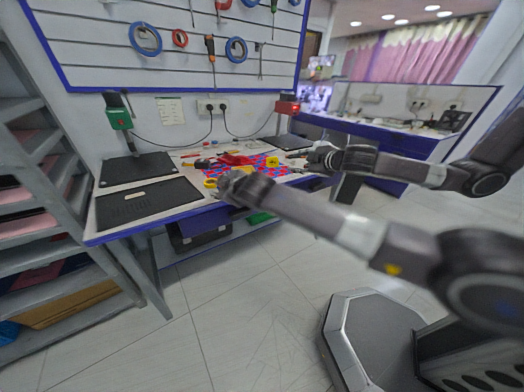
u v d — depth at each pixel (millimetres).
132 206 568
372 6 3548
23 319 735
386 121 2135
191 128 1014
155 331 899
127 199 600
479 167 424
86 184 780
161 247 1160
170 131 966
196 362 806
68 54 639
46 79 656
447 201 1998
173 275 1156
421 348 651
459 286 178
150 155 905
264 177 325
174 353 830
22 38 585
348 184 1732
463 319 187
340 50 6111
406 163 418
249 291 1083
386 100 2275
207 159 824
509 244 177
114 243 536
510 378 432
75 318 857
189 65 836
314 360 825
